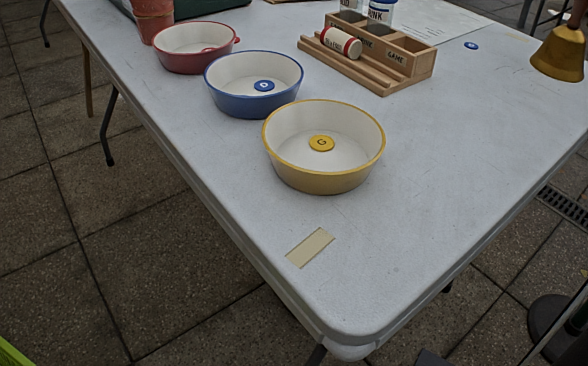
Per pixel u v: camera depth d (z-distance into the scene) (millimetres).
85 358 962
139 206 1386
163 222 1338
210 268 1211
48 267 1162
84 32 681
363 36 595
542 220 1432
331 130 459
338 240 346
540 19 3351
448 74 603
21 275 1131
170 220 1347
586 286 414
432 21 782
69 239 1252
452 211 379
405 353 1033
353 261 330
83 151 1601
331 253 335
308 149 432
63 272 1154
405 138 466
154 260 1218
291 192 388
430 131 480
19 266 1155
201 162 414
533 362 1013
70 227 1290
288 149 430
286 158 418
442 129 485
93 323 1039
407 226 362
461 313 1130
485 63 648
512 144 471
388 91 534
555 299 1138
